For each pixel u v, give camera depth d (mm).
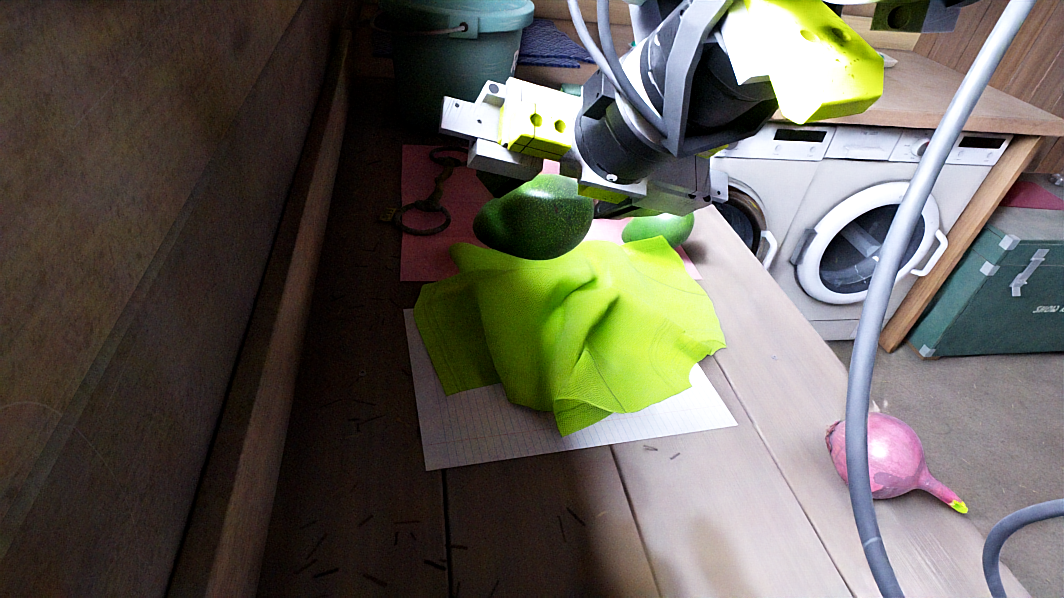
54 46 209
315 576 394
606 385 545
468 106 331
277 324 455
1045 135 1553
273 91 552
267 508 412
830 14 226
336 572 398
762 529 463
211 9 379
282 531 416
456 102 328
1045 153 2458
